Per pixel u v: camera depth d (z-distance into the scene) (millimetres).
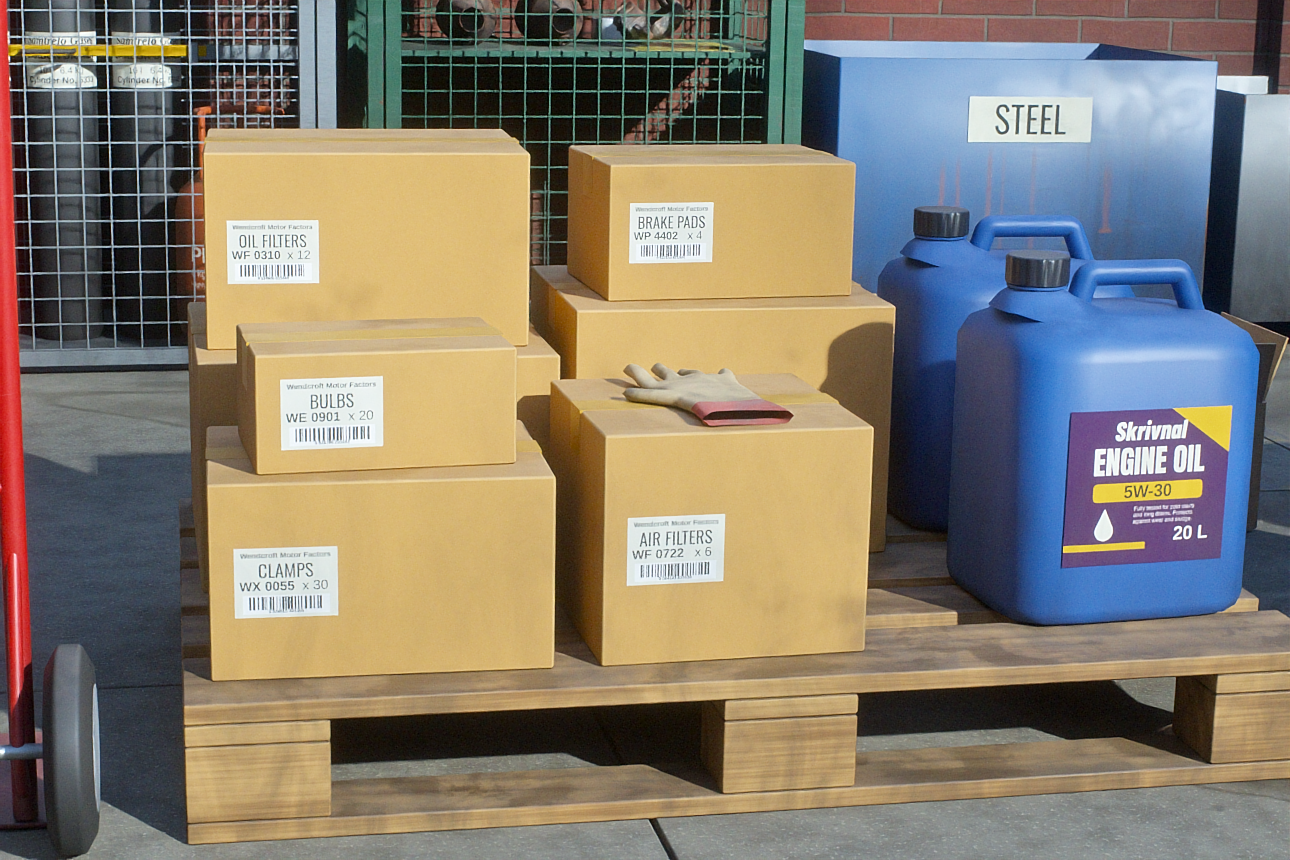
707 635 2341
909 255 2859
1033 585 2465
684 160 2704
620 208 2659
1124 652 2401
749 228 2704
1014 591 2475
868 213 4567
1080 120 4611
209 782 2208
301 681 2261
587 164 2752
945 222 2841
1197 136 4671
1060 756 2443
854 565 2362
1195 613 2517
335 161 2531
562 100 5015
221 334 2552
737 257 2708
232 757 2207
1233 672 2406
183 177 4924
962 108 4559
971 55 5177
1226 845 2268
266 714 2205
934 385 2809
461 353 2273
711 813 2320
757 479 2316
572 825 2290
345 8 4914
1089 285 2508
